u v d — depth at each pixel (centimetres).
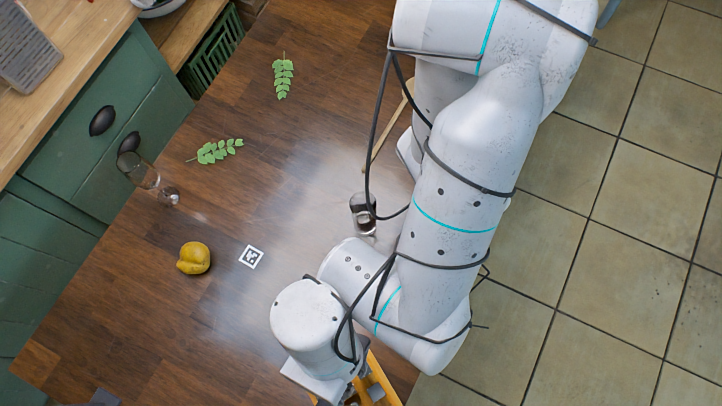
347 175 126.7
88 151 133.4
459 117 49.5
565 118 210.1
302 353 62.2
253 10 192.3
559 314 183.1
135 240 122.0
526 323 182.2
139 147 152.3
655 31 224.0
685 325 180.9
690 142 205.3
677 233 192.5
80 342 114.1
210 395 109.7
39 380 111.5
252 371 111.3
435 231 54.1
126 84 135.9
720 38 222.0
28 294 135.2
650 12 227.3
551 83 46.2
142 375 111.4
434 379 176.4
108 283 118.6
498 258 190.5
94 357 112.9
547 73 45.5
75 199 136.4
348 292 67.0
